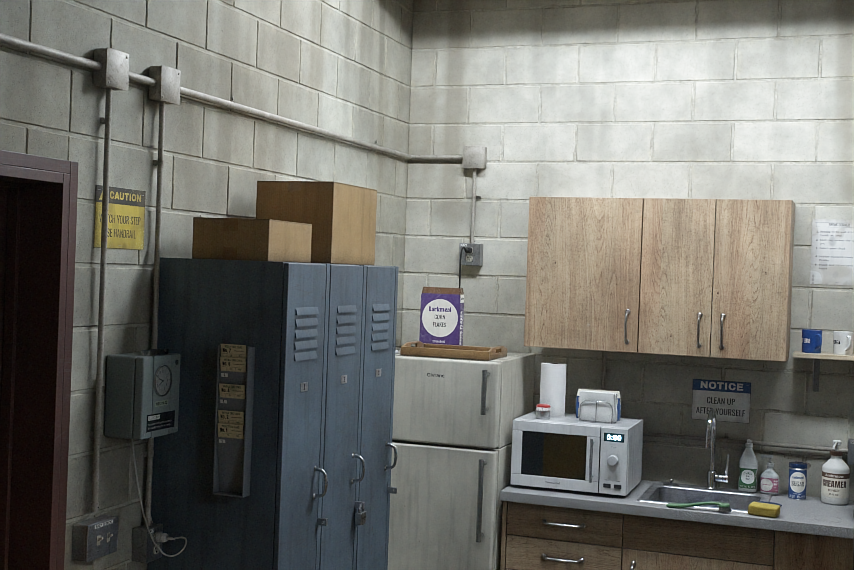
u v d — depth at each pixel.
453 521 4.908
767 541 4.542
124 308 3.491
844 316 4.980
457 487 4.903
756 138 5.105
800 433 5.039
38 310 3.212
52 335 3.196
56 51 3.104
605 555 4.757
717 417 5.155
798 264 5.044
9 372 3.227
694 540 4.636
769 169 5.086
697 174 5.190
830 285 5.000
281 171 4.415
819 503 4.867
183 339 3.614
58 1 3.155
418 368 4.964
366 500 4.140
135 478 3.581
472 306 5.544
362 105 5.116
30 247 3.222
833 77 5.002
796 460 5.043
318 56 4.681
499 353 5.046
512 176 5.479
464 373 4.894
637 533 4.713
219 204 3.991
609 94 5.325
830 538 4.464
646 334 4.942
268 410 3.513
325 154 4.776
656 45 5.258
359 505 4.026
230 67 4.035
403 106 5.582
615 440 4.797
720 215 4.840
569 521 4.808
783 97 5.068
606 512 4.756
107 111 3.335
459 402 4.901
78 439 3.308
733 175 5.138
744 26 5.125
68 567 3.288
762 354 4.781
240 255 3.592
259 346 3.524
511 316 5.482
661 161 5.246
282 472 3.508
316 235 3.983
